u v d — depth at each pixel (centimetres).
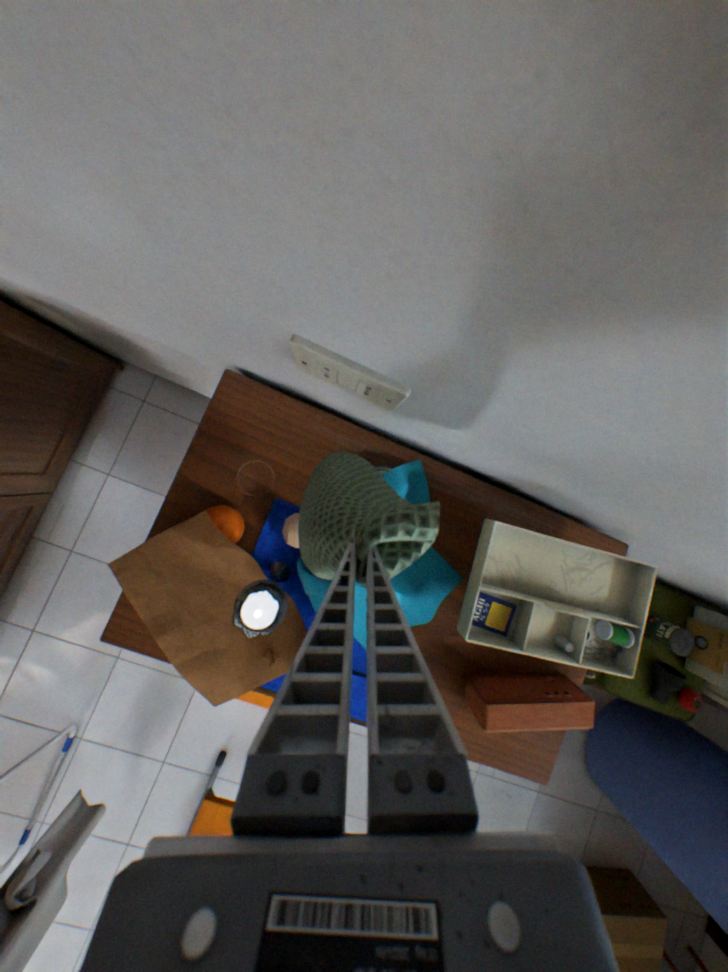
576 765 149.8
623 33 6.8
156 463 128.9
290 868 7.0
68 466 124.6
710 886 101.2
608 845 150.9
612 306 13.4
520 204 10.9
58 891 107.0
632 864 152.3
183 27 9.9
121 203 20.5
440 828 8.3
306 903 6.5
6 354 83.6
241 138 12.7
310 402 58.3
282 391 58.9
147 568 49.5
